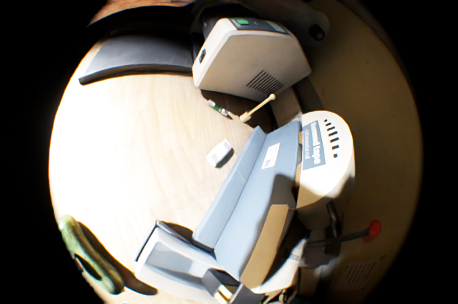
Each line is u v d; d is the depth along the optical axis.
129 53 0.114
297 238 0.105
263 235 0.103
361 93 0.158
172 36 0.204
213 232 0.144
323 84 0.266
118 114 0.110
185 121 0.194
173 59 0.196
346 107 0.219
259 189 0.170
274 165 0.184
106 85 0.086
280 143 0.217
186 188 0.167
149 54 0.153
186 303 0.075
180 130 0.184
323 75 0.255
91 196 0.053
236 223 0.149
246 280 0.068
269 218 0.116
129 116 0.125
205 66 0.162
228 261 0.102
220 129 0.241
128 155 0.117
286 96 0.331
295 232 0.104
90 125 0.065
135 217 0.101
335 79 0.224
